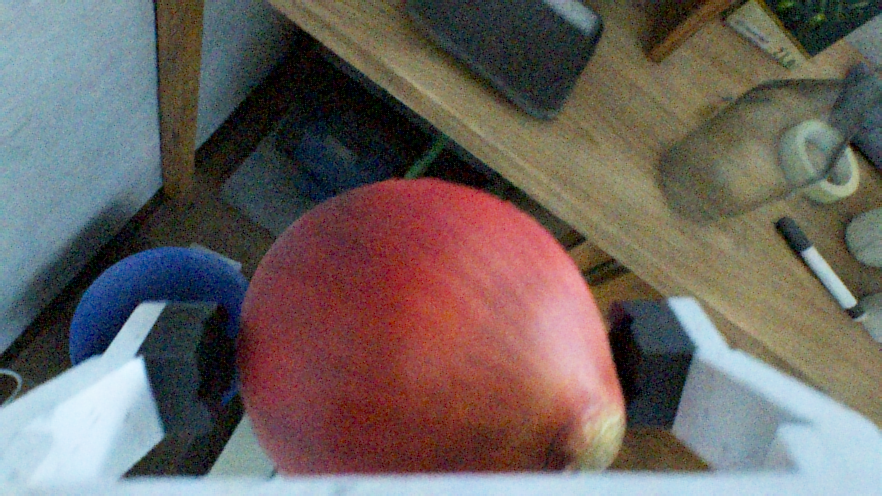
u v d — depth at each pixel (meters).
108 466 0.095
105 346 1.060
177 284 1.107
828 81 0.810
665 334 0.101
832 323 0.646
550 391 0.089
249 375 0.105
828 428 0.081
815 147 0.747
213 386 0.106
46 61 0.618
